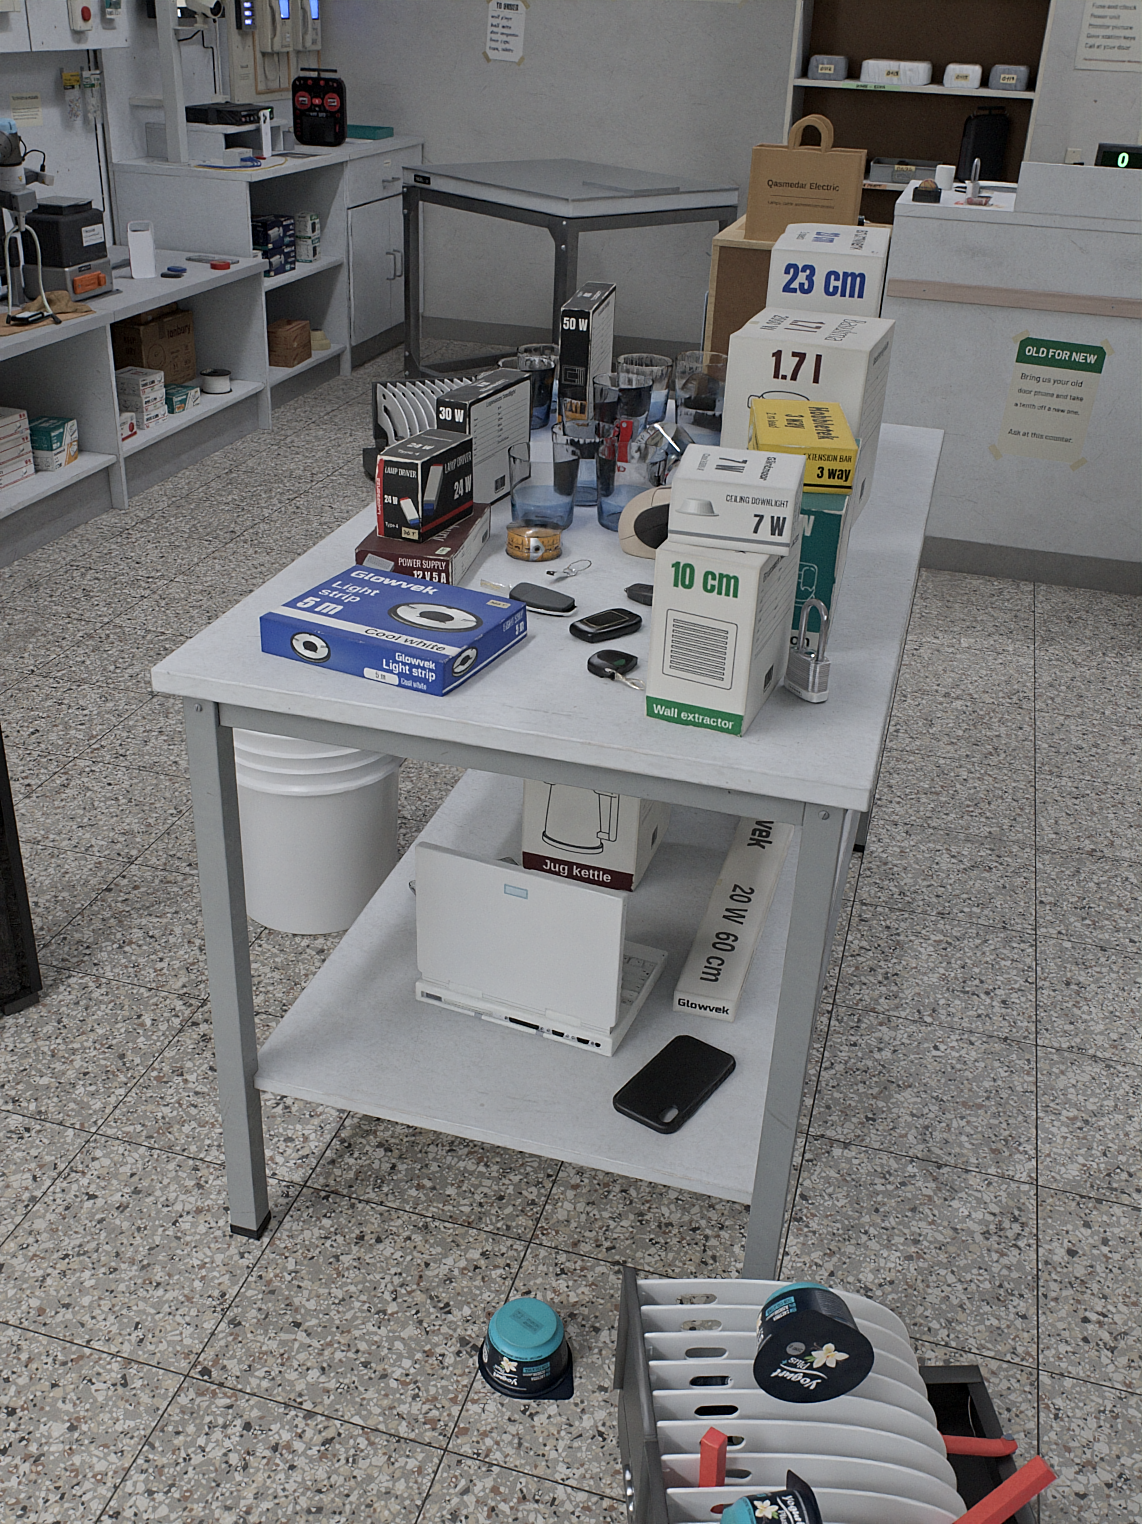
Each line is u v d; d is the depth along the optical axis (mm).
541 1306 1612
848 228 2119
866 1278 1743
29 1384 1568
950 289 3600
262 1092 1992
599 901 1626
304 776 2171
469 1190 1845
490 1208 1820
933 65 5265
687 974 1817
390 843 2343
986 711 3158
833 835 1294
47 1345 1613
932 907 2465
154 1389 1569
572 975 1691
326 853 2247
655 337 5991
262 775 2180
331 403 5228
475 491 1817
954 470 3810
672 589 1277
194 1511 1446
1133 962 2345
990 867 2586
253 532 3988
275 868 2263
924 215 3556
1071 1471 1524
